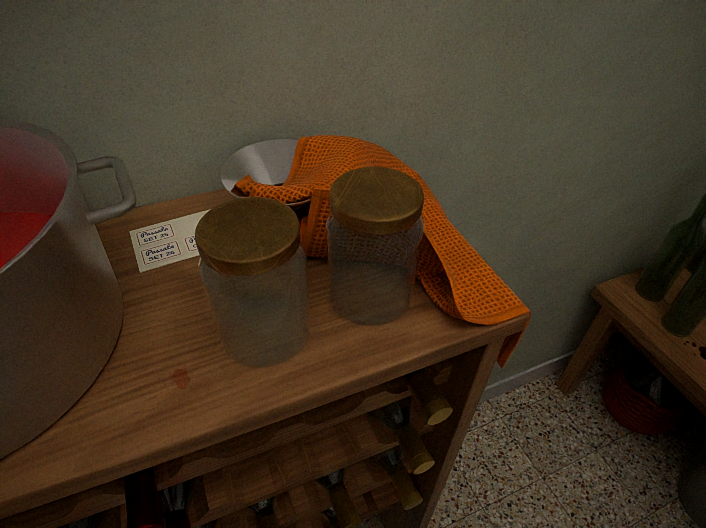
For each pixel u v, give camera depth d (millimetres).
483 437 1370
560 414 1426
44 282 314
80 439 358
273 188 500
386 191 389
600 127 833
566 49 685
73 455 348
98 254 392
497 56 645
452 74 636
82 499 451
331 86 577
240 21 487
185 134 543
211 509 574
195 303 462
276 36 512
